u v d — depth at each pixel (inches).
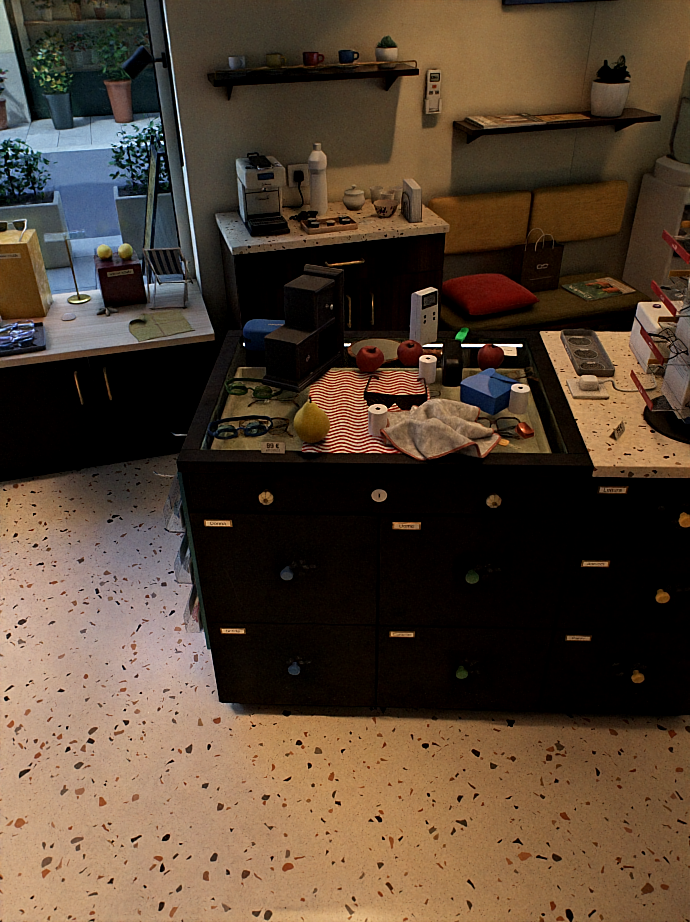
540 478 61.64
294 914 65.59
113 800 74.55
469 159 126.10
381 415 63.42
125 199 194.01
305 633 73.03
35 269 115.45
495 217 129.58
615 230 137.65
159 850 70.37
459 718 81.83
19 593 98.63
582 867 68.59
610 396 69.76
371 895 66.80
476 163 126.81
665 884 67.31
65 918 65.62
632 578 67.38
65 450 117.29
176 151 119.94
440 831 71.49
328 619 71.83
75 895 67.18
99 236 220.83
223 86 110.02
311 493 63.42
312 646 74.03
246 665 75.98
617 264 145.50
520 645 72.80
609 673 74.53
